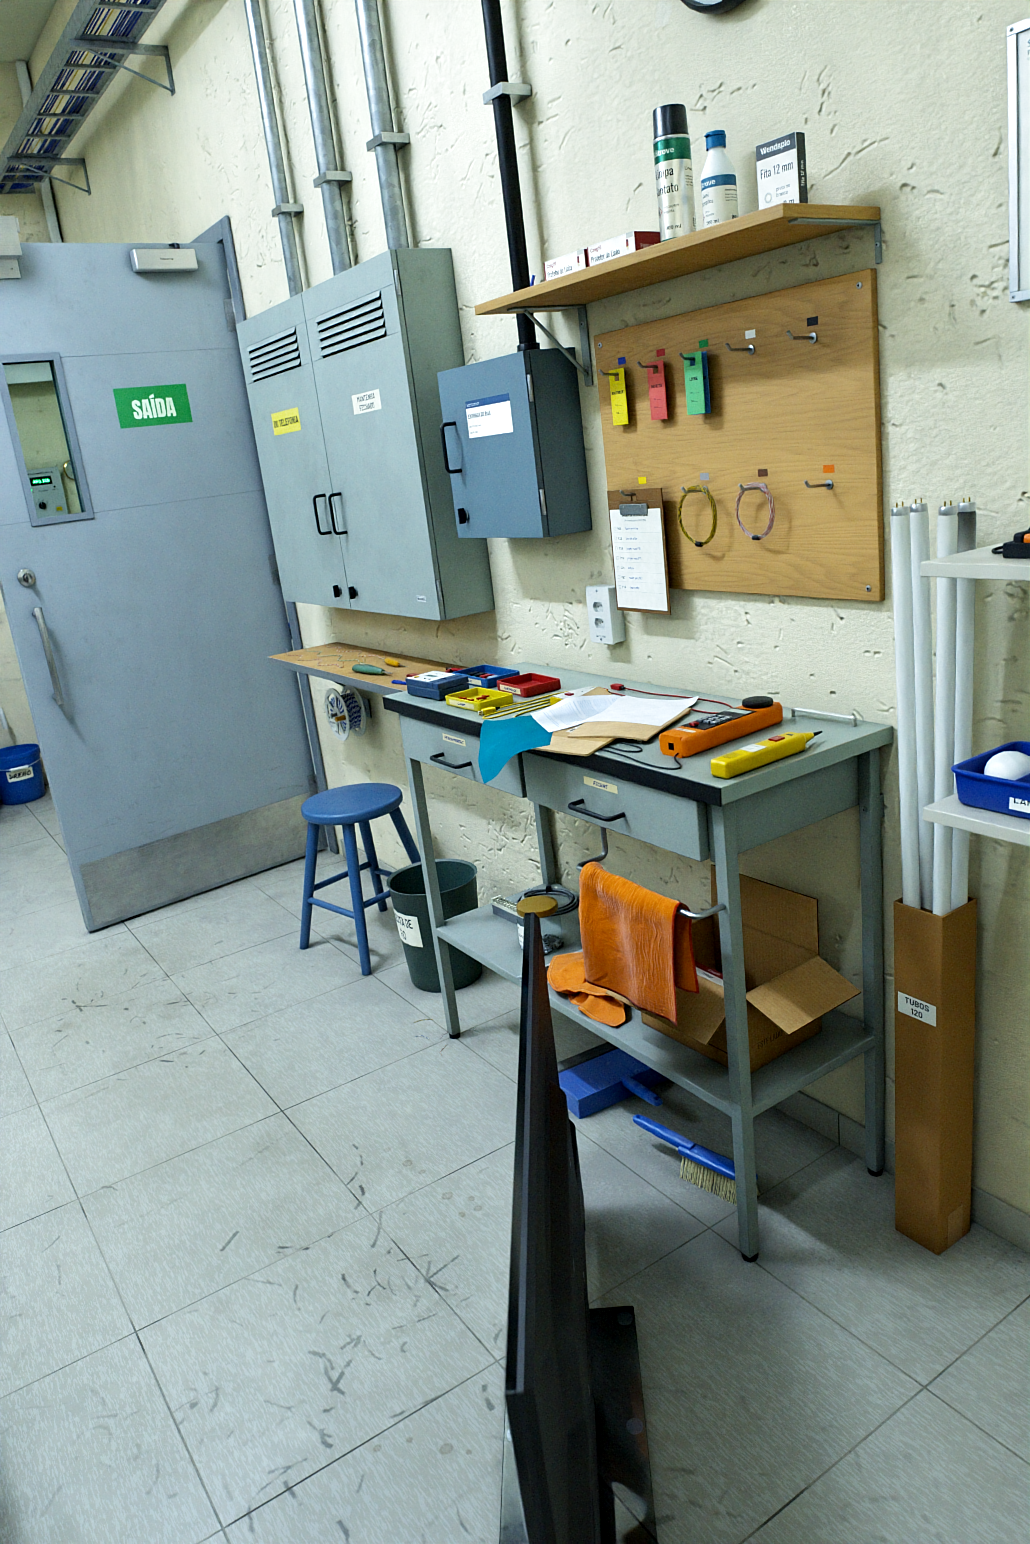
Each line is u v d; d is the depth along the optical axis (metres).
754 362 1.720
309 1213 2.037
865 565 1.643
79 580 3.289
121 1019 2.889
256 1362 1.698
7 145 4.257
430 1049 2.562
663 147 1.602
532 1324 0.949
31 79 4.794
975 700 1.560
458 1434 1.528
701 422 1.853
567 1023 2.603
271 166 2.862
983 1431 1.428
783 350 1.665
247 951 3.219
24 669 3.228
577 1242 1.459
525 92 2.006
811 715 1.807
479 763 1.896
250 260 3.280
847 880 1.866
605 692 2.037
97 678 3.371
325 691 3.662
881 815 1.753
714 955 2.074
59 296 3.121
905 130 1.416
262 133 2.995
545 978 1.774
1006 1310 1.619
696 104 1.697
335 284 2.536
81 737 3.368
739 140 1.647
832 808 1.719
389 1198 2.054
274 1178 2.153
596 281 1.767
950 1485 1.360
